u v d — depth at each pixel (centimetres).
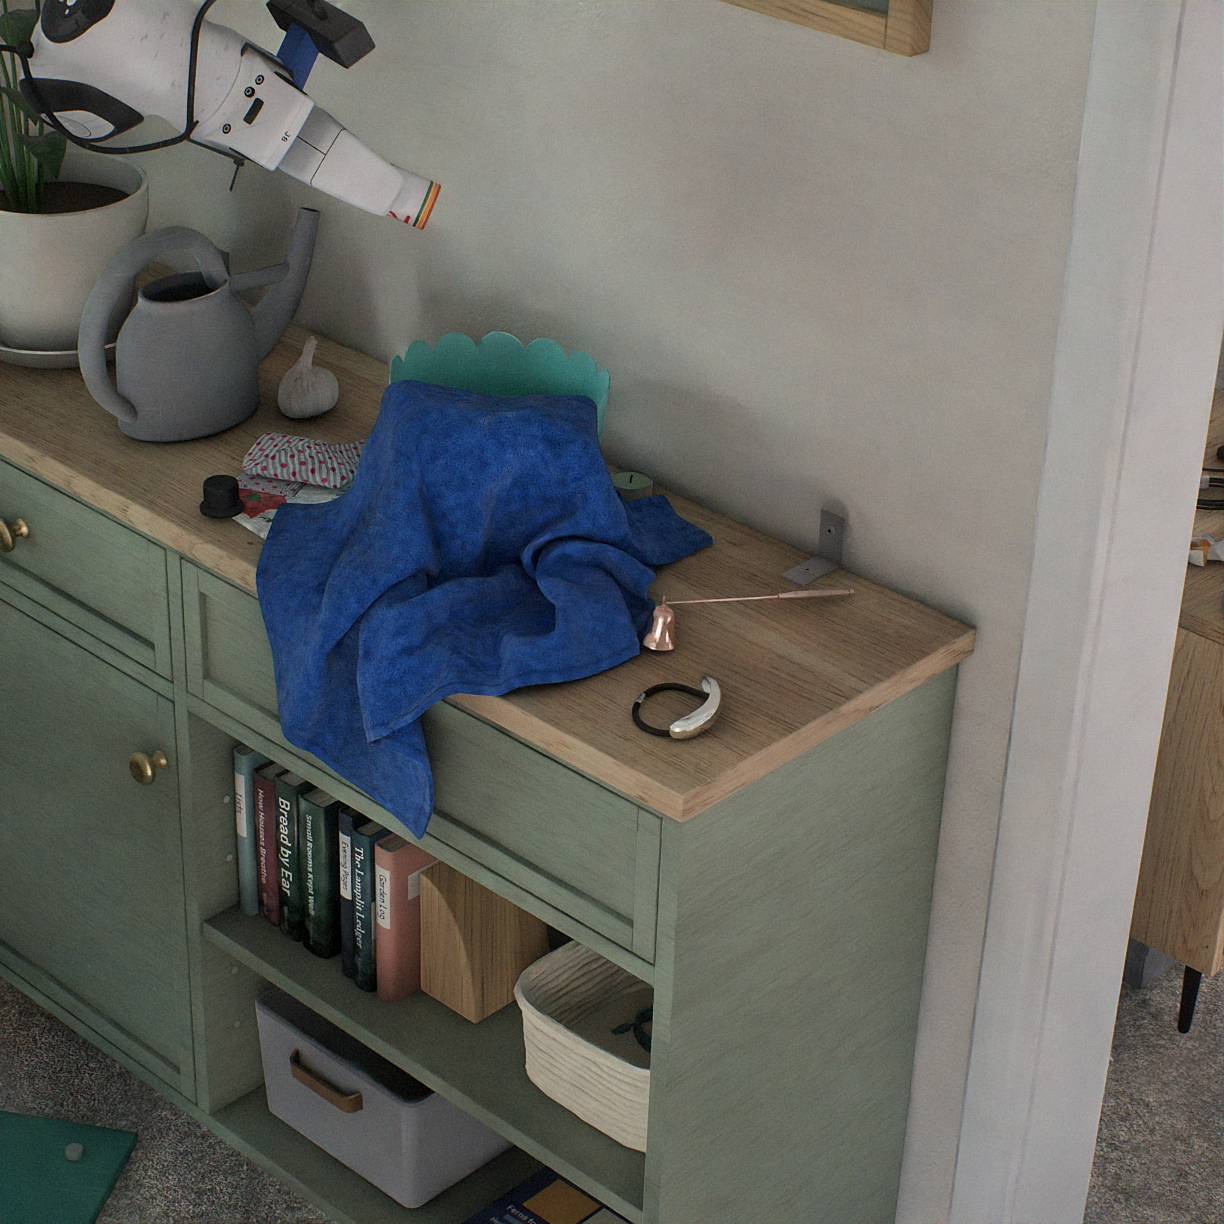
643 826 198.0
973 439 209.9
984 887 225.7
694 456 232.2
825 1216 234.7
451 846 215.9
